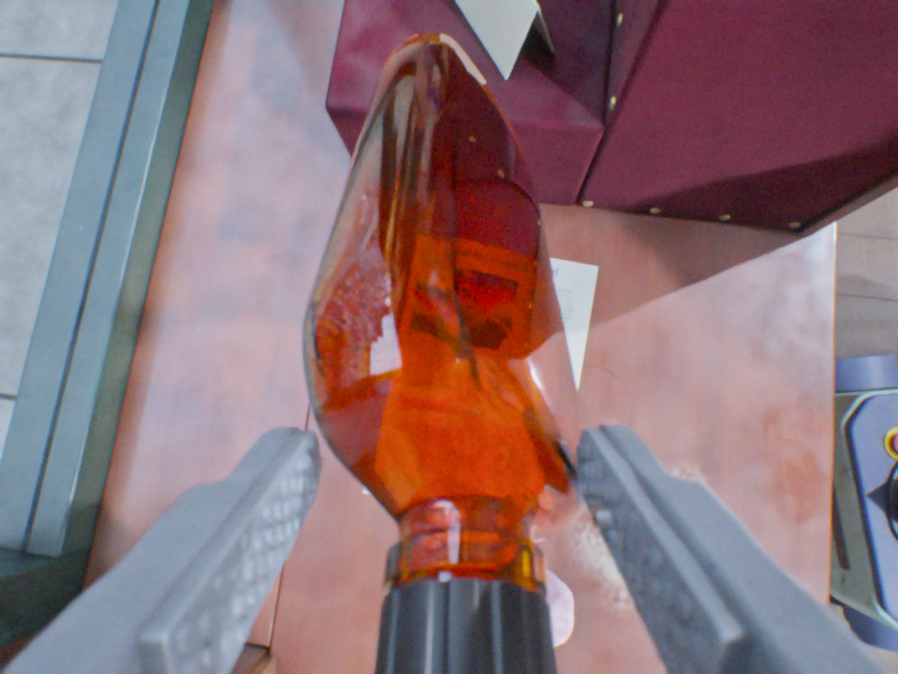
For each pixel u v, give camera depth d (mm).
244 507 74
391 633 81
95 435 437
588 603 406
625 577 78
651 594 66
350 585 423
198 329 470
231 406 456
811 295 430
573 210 459
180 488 448
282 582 428
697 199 407
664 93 286
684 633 57
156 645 51
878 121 283
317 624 420
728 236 444
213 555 63
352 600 421
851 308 955
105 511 450
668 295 440
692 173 368
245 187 488
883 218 976
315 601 423
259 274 473
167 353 468
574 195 432
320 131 491
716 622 51
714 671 51
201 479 447
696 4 225
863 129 292
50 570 405
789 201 388
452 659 73
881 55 237
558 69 340
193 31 500
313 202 480
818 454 410
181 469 450
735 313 433
